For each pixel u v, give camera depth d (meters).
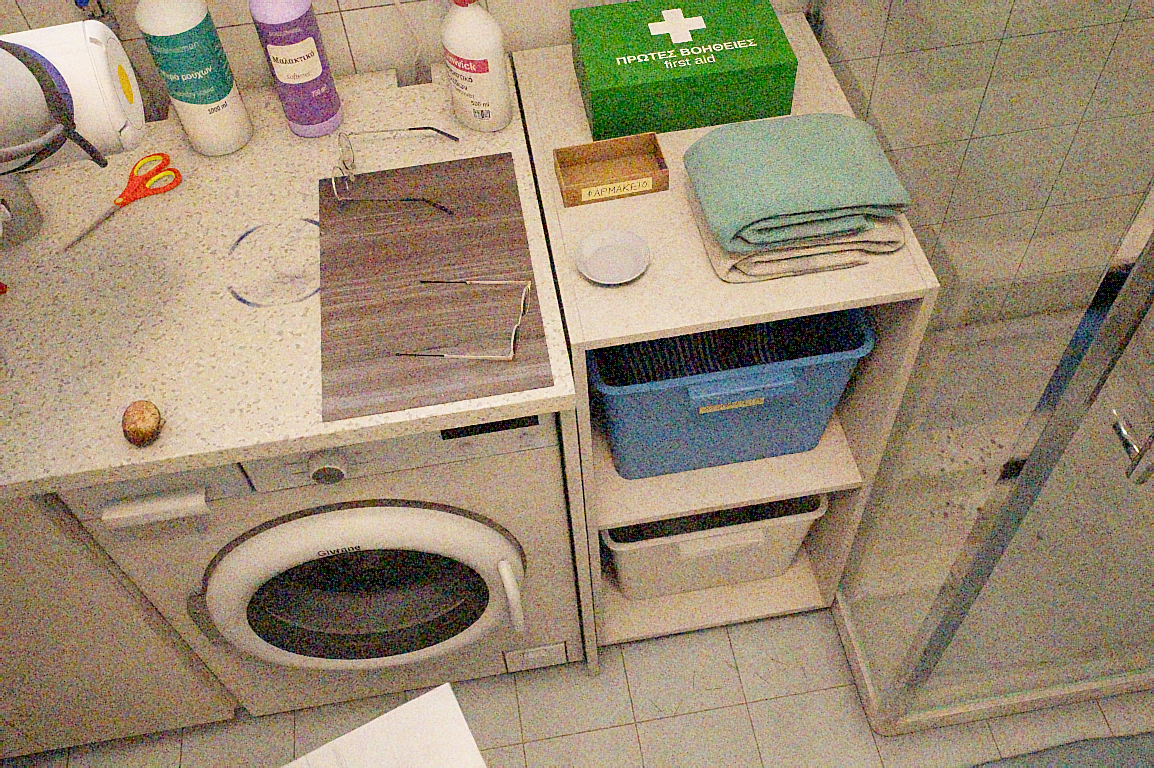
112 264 1.286
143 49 1.411
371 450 1.243
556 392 1.136
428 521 1.354
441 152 1.382
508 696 1.859
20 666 1.482
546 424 1.259
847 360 1.369
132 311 1.237
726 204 1.157
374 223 1.305
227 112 1.357
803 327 1.597
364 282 1.245
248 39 1.424
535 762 1.787
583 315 1.200
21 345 1.213
